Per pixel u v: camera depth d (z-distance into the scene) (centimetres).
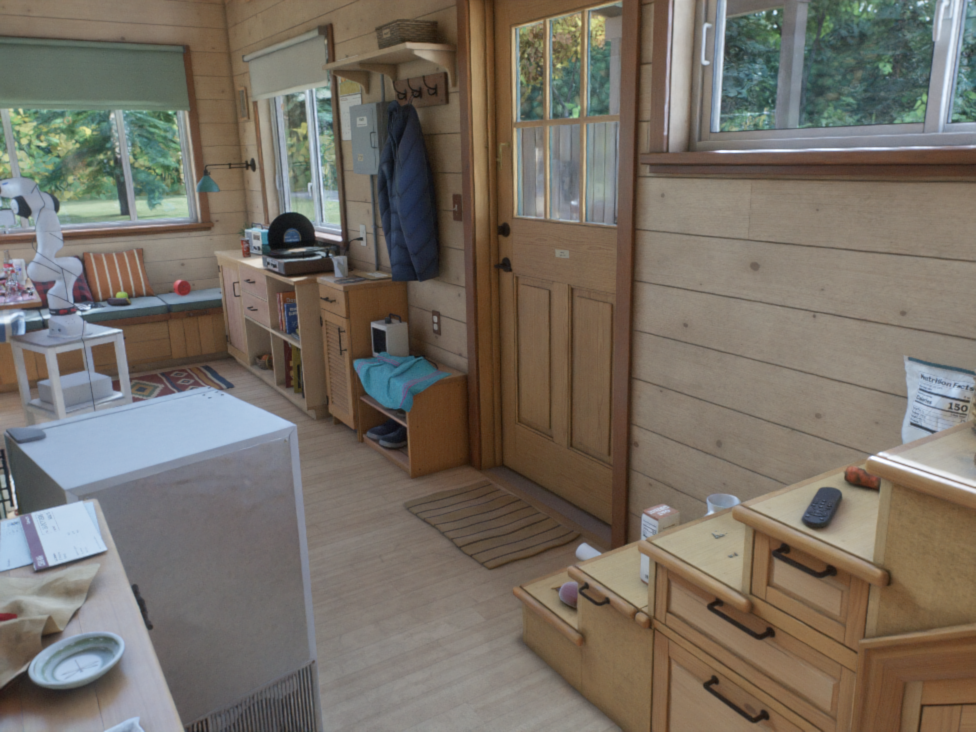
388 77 374.8
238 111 598.4
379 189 365.3
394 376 359.4
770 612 154.1
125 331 535.1
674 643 179.9
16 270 451.9
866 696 137.0
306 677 195.3
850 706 142.2
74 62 538.3
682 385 247.6
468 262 343.1
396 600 262.5
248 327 518.9
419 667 228.4
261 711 184.6
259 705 183.9
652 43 235.8
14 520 129.7
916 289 180.4
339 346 392.1
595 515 314.9
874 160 179.8
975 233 168.1
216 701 176.2
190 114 584.3
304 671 191.1
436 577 275.8
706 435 242.4
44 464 158.8
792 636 150.9
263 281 466.7
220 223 613.3
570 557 286.8
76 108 543.6
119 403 419.5
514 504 328.5
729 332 228.3
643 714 193.6
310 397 435.4
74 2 534.3
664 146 236.4
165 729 81.8
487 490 342.4
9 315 509.4
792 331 210.1
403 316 404.4
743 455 231.3
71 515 130.2
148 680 89.5
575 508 324.3
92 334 406.7
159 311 542.5
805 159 194.4
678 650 179.1
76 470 155.2
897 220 181.6
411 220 347.8
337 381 415.3
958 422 160.3
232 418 183.1
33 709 85.5
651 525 192.3
